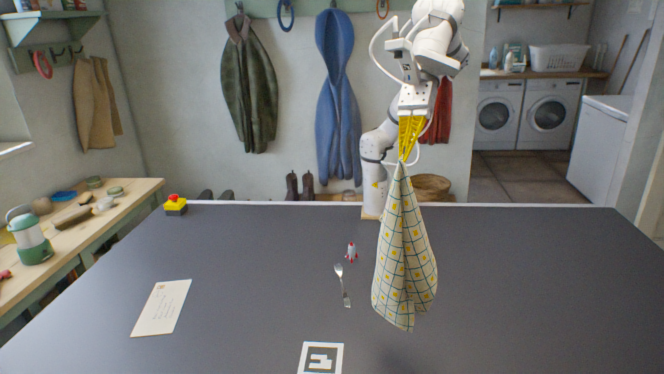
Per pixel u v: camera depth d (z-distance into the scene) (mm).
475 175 3893
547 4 4102
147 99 2518
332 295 1077
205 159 2649
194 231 1448
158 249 1345
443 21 742
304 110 2411
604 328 909
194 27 2280
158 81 2453
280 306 1047
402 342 909
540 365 827
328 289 1102
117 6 2285
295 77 2330
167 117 2553
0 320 1212
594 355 840
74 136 2080
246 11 2185
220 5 2212
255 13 2184
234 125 2495
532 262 1163
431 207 1523
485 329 931
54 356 919
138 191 1954
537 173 3853
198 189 2760
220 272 1203
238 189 2715
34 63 1802
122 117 2483
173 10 2255
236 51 2215
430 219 1437
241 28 2179
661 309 952
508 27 4444
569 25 4348
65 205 1844
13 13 1611
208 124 2533
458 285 1086
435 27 745
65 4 1853
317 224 1448
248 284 1141
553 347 868
